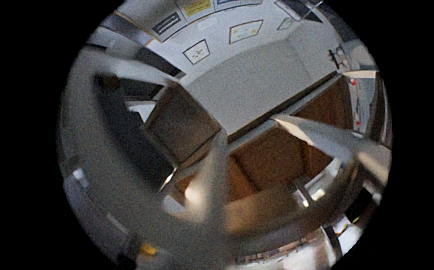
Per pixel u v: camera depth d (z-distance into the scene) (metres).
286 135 0.582
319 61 1.146
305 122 0.266
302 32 0.843
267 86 2.177
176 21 0.282
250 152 0.626
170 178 0.138
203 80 2.192
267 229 0.099
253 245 0.133
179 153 0.544
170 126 0.494
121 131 0.098
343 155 0.102
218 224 0.074
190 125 0.490
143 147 0.127
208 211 0.080
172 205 2.528
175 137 0.513
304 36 0.911
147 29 0.204
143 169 0.105
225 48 1.415
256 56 1.916
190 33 0.671
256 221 0.154
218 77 2.162
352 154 0.072
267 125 0.491
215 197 0.105
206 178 0.133
